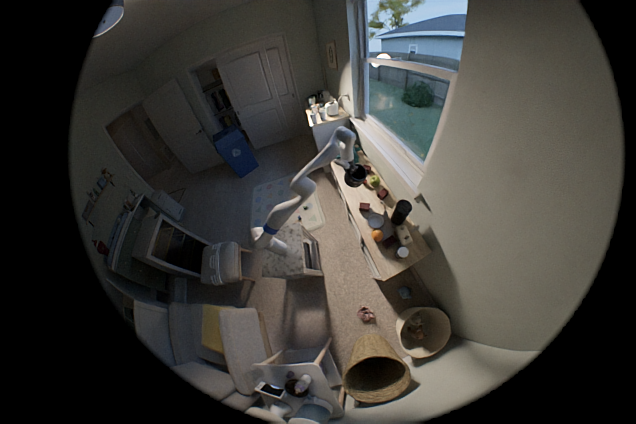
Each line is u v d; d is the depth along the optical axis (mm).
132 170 701
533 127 168
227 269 737
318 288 948
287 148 2679
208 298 651
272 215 564
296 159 2395
